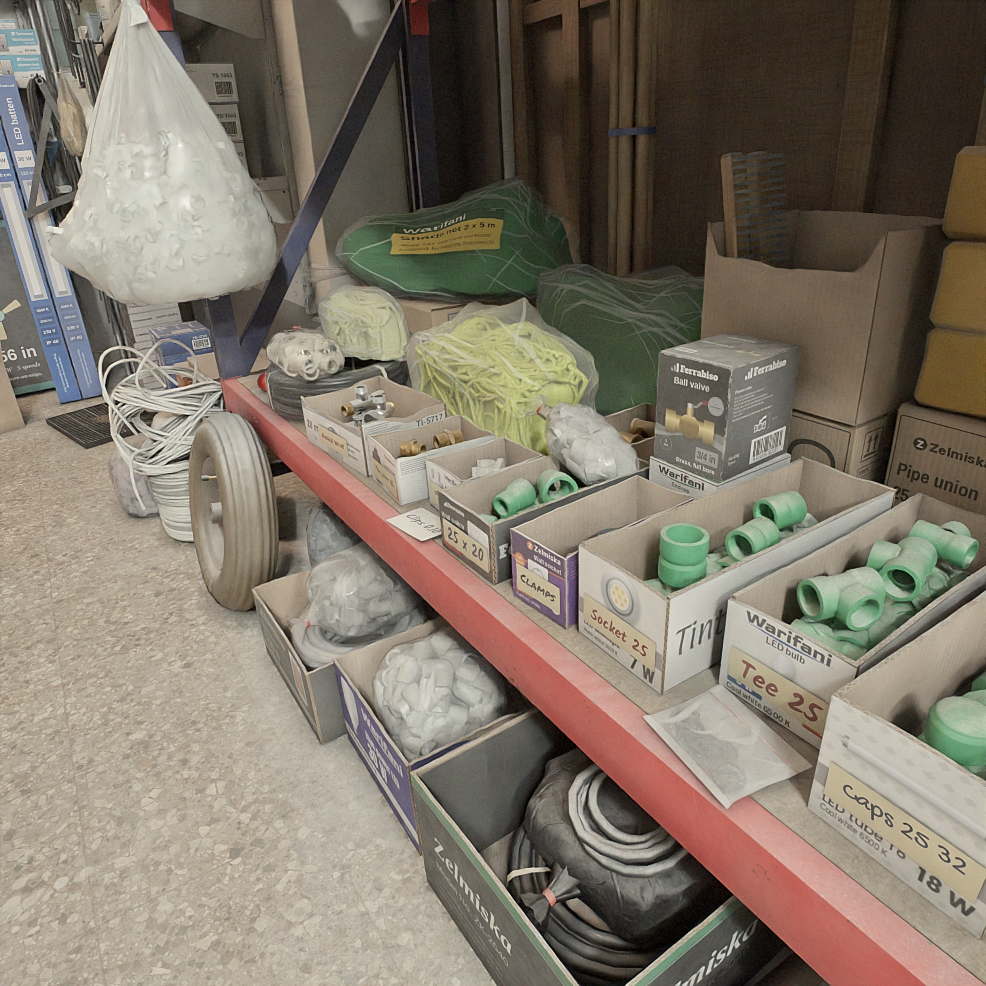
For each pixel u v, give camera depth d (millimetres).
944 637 499
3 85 2583
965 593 561
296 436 1214
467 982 780
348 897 883
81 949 832
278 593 1317
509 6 1611
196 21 1948
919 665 491
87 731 1176
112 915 872
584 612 656
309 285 1928
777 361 727
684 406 748
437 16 1708
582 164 1573
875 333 705
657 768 535
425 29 1544
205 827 990
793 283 756
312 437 1165
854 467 768
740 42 1187
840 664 487
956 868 391
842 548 634
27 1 2754
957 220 654
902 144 1018
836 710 437
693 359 720
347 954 816
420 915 856
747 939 709
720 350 744
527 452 929
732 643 571
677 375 742
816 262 904
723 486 742
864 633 558
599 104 1504
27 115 2937
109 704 1236
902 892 420
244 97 1983
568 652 650
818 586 551
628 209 1276
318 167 1692
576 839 767
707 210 1348
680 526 643
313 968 803
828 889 426
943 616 548
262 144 1960
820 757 459
